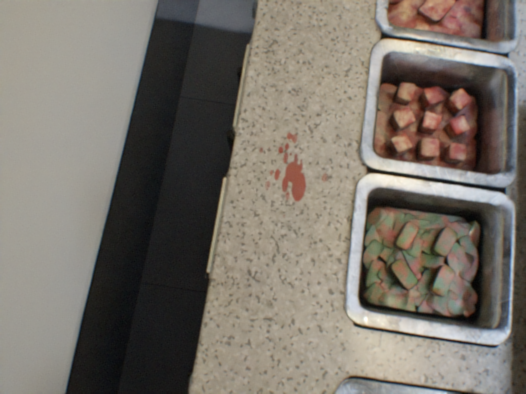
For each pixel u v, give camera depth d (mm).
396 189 500
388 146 560
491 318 479
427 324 467
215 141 1457
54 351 417
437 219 525
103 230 540
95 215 466
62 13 339
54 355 419
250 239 487
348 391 451
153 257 1371
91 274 497
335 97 526
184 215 1401
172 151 1448
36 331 376
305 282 477
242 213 493
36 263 360
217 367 457
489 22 588
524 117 523
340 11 551
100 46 416
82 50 382
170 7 1565
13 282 330
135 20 493
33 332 371
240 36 1543
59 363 432
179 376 1296
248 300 473
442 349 464
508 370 460
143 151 1447
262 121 518
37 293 369
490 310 484
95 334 1319
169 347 1314
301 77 531
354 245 484
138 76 549
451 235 508
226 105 1486
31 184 335
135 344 1315
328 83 529
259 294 474
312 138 514
